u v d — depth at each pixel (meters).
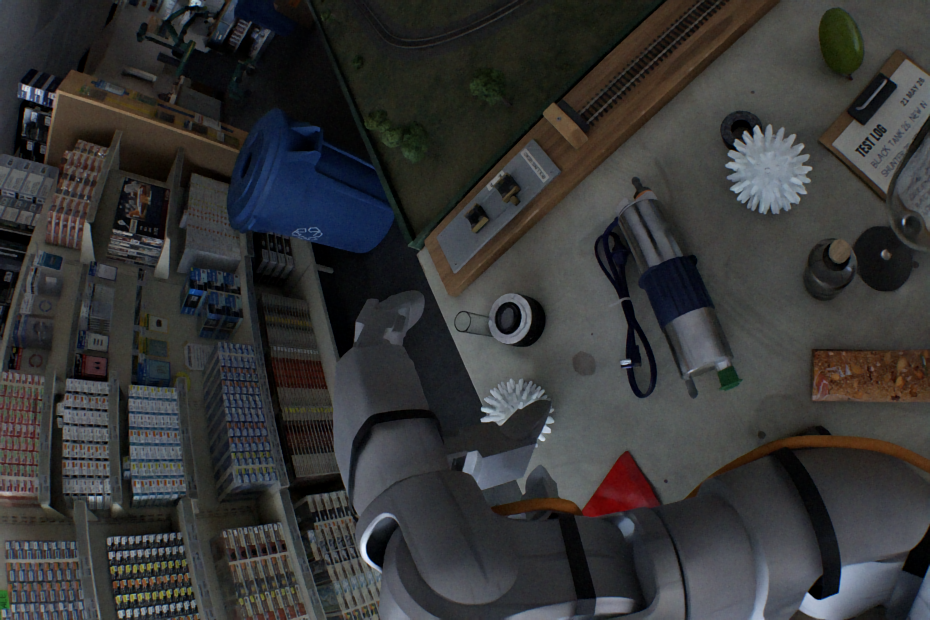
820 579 0.111
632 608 0.113
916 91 0.211
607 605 0.111
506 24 0.577
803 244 0.293
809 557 0.100
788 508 0.115
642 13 0.410
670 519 0.132
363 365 0.190
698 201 0.365
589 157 0.435
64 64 2.876
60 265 1.345
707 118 0.363
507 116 0.547
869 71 0.245
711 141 0.360
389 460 0.160
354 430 0.172
